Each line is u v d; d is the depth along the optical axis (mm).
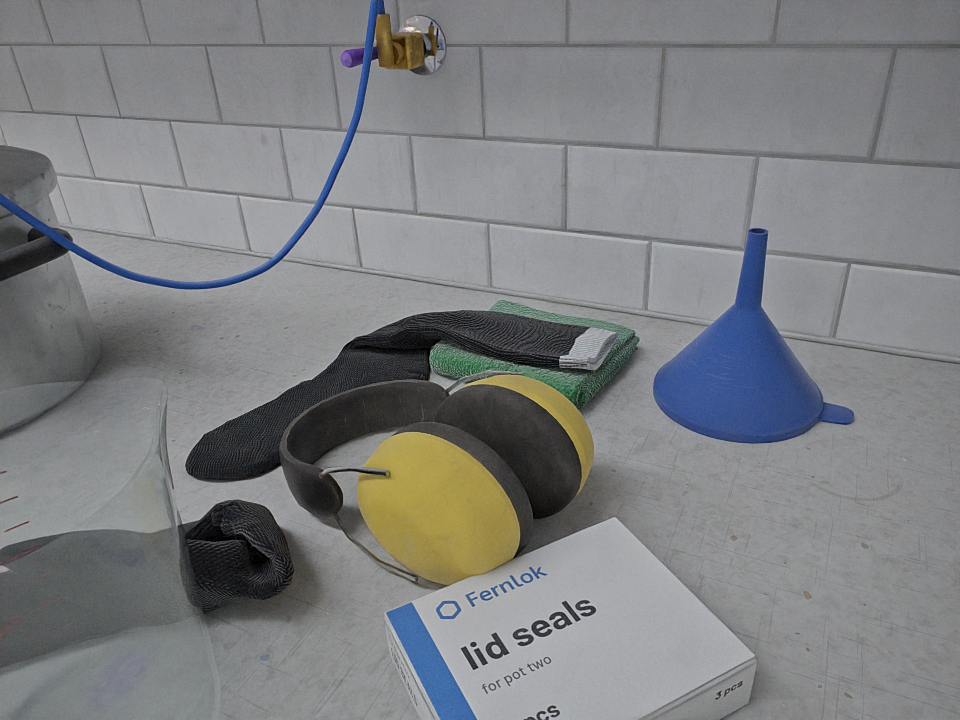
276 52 695
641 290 643
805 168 539
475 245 697
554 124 607
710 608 366
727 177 566
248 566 371
